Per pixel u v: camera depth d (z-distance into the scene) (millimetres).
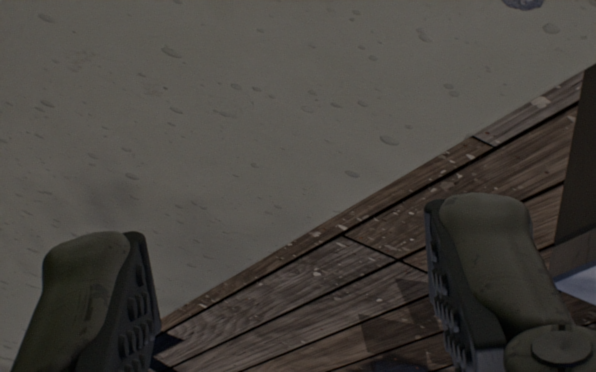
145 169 348
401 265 2611
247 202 350
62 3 276
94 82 307
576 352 123
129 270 152
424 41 253
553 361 122
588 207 430
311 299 2974
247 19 263
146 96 307
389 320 2936
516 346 126
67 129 337
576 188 444
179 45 280
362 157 307
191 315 3334
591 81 467
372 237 2516
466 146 2071
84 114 326
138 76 299
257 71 282
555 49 244
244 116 303
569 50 243
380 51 261
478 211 153
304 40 264
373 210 2397
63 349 135
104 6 273
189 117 311
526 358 124
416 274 2635
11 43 300
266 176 331
